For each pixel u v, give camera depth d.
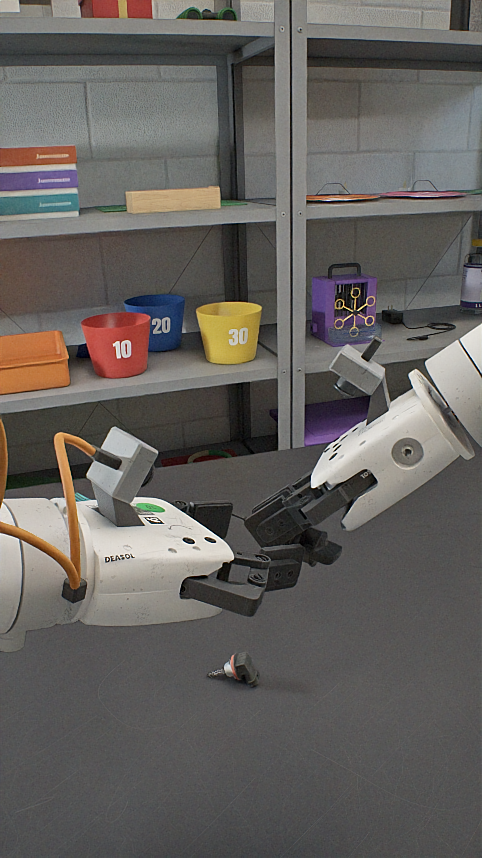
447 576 0.962
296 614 0.894
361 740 0.693
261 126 1.860
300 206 1.501
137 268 1.900
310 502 0.469
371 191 2.032
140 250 1.884
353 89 1.900
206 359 1.717
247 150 1.872
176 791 0.642
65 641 0.855
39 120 1.682
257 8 1.741
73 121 1.707
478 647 0.820
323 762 0.669
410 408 0.441
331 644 0.836
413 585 0.945
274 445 2.127
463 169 2.101
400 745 0.685
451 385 0.430
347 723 0.716
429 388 0.472
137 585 0.372
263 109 1.844
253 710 0.738
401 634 0.848
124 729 0.717
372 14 1.837
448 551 1.023
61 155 1.405
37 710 0.745
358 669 0.792
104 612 0.365
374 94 1.924
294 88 1.400
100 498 0.401
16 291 1.820
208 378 1.589
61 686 0.780
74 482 1.286
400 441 0.444
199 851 0.583
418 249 2.156
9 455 1.985
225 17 1.396
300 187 1.484
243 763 0.671
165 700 0.755
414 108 1.977
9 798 0.638
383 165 2.013
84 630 0.875
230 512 0.522
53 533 0.355
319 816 0.612
